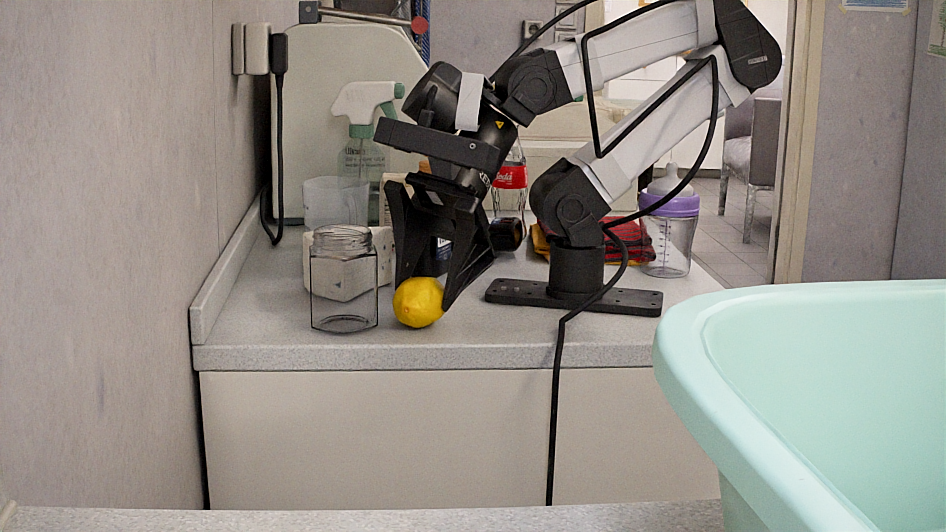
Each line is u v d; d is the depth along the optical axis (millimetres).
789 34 3832
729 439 284
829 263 3942
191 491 958
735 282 4179
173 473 876
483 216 988
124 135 710
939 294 435
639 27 1039
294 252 1321
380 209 1317
